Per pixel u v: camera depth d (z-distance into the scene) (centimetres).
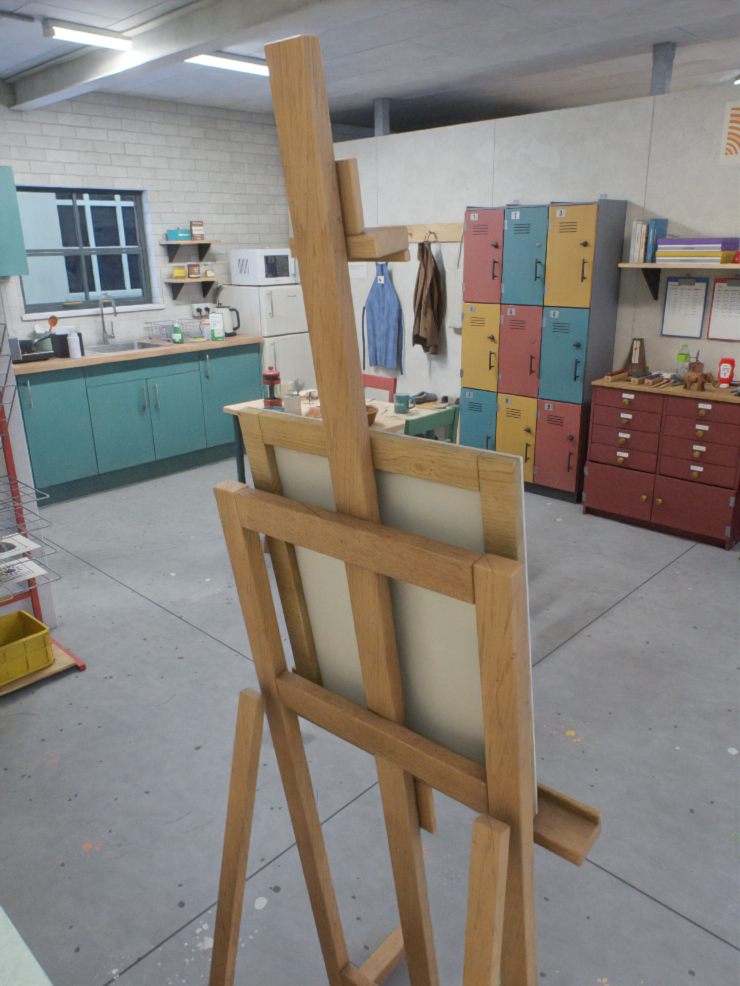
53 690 274.7
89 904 185.1
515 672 74.1
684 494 391.6
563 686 271.3
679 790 219.4
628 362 428.6
